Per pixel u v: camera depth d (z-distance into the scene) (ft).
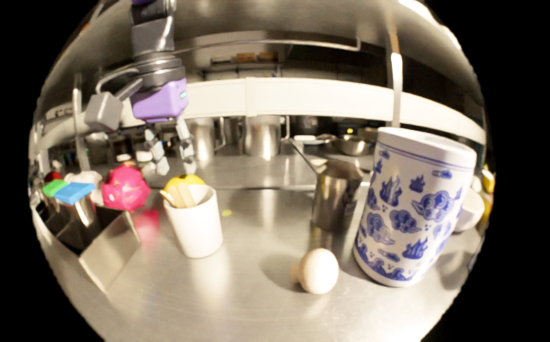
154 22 0.372
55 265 0.260
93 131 1.196
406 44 0.944
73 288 0.251
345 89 1.085
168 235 0.742
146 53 0.403
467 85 0.856
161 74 0.440
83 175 0.767
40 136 3.120
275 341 0.314
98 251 0.388
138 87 0.407
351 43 6.127
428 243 0.313
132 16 0.305
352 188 0.667
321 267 0.427
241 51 9.081
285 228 0.810
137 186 0.868
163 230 0.774
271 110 1.154
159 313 0.360
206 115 1.170
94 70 1.179
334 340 0.288
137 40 0.375
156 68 0.426
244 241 0.729
